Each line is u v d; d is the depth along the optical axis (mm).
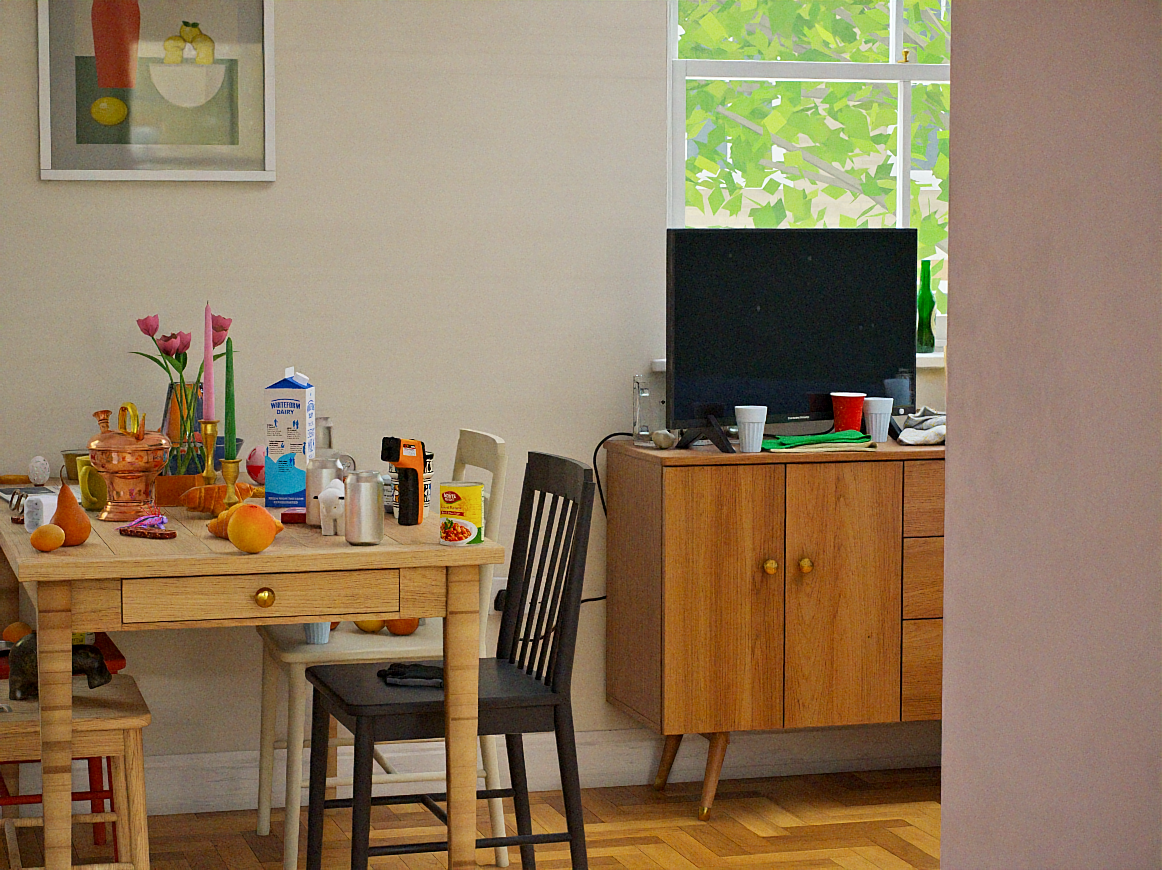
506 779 5815
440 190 5680
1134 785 1420
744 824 5517
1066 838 1500
